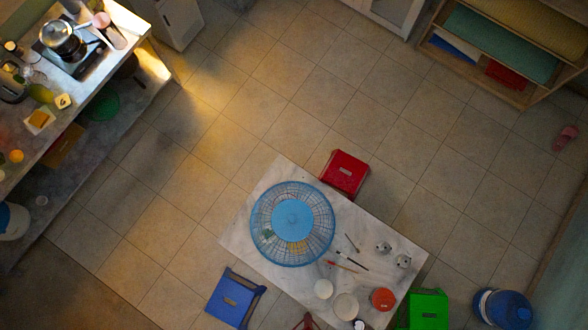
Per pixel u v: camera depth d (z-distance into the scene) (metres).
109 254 2.938
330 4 3.467
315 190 2.469
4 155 2.275
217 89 3.266
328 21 3.425
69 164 2.901
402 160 3.120
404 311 2.844
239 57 3.339
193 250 2.947
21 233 2.741
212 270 2.912
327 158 3.123
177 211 3.018
